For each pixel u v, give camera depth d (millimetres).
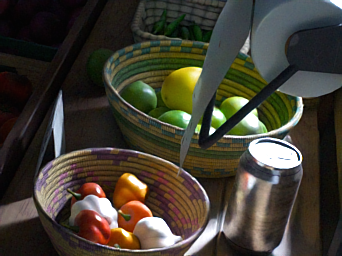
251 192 874
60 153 980
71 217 860
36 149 1020
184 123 992
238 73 1159
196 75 1046
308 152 1128
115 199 909
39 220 905
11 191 940
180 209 914
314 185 1061
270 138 906
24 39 1543
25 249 860
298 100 1070
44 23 1550
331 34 635
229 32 783
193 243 841
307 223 988
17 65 1435
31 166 988
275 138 999
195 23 1311
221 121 1068
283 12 645
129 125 1006
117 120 1030
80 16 1300
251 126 1006
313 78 668
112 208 877
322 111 1431
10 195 933
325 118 1437
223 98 1164
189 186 911
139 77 1132
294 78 670
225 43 777
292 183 869
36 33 1552
